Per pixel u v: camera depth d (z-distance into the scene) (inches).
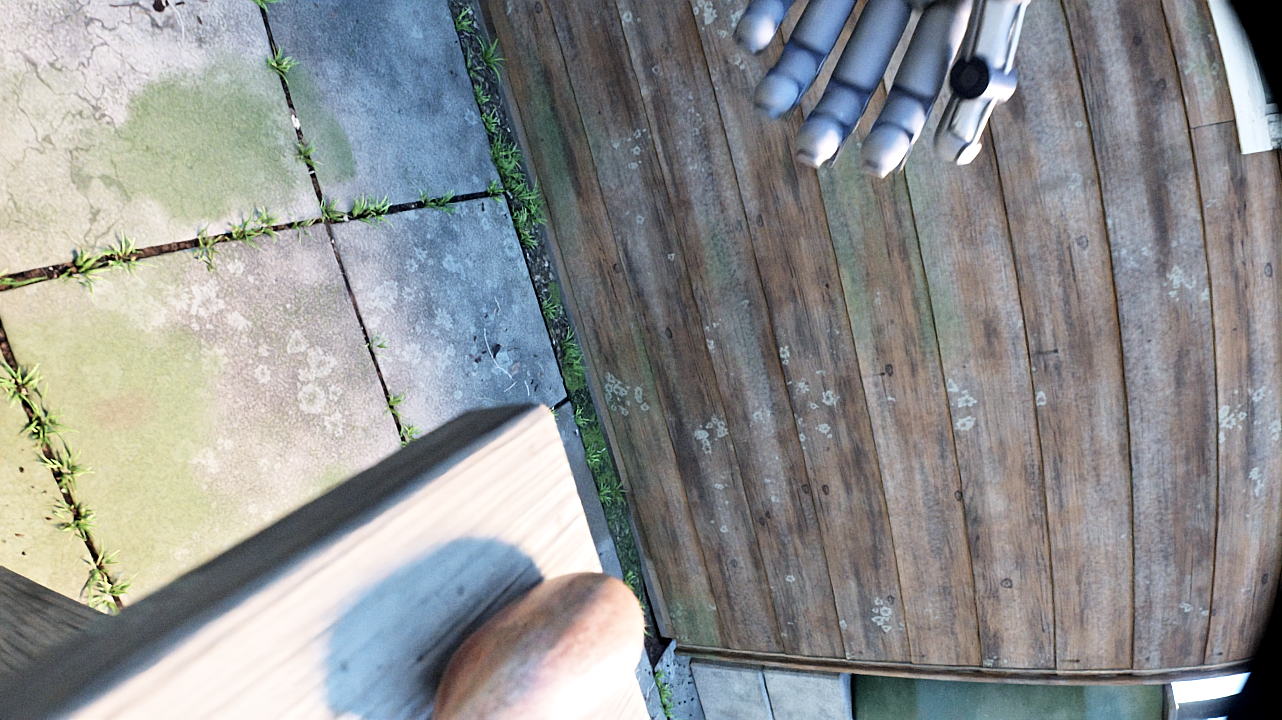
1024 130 35.43
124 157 27.66
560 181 52.29
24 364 23.37
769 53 41.45
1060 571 41.55
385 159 41.17
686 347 51.22
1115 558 39.50
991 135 36.43
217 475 29.56
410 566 3.46
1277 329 30.88
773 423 49.49
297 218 35.23
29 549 22.53
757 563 54.17
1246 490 33.88
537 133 51.95
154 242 28.52
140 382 27.19
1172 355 34.61
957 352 41.16
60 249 25.02
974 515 43.62
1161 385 35.35
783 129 42.54
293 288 34.33
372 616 3.21
